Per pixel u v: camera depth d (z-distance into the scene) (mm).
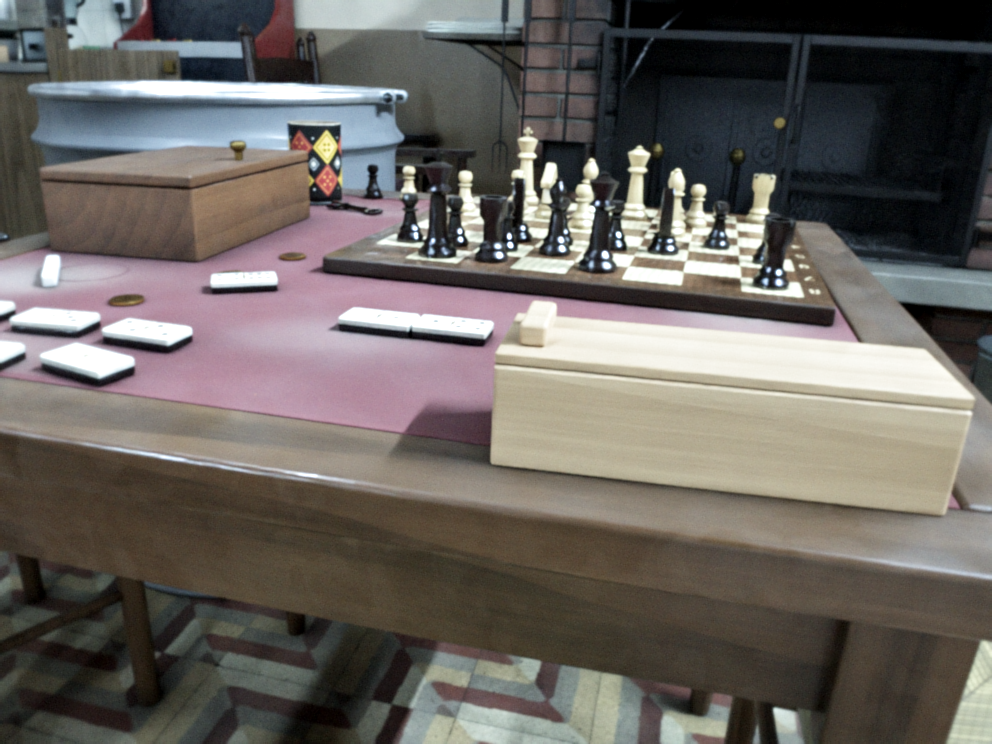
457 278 629
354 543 400
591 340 349
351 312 524
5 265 655
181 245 678
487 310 574
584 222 803
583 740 1145
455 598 396
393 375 447
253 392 417
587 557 312
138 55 2796
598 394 326
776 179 2317
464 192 877
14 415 377
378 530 332
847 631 340
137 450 350
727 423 320
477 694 1225
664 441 328
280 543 411
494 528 318
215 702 1187
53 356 428
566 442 336
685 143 2907
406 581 400
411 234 712
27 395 400
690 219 837
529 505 315
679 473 331
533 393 332
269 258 706
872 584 287
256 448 354
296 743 1120
